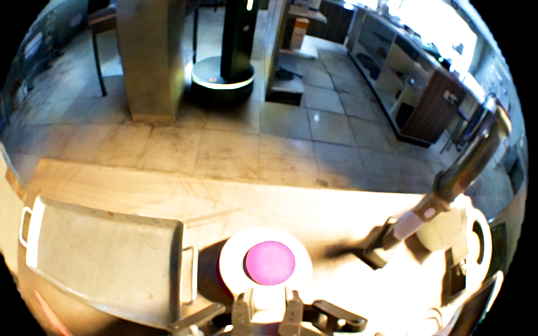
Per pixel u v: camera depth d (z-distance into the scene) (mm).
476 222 350
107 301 239
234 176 1458
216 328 147
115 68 1693
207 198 384
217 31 2914
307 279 272
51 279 210
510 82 1540
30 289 156
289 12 1284
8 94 1182
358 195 430
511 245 486
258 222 372
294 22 1451
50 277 213
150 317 245
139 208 351
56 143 1372
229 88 1644
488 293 72
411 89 1726
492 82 2965
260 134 1705
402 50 1678
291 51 1552
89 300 224
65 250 262
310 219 387
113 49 2457
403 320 272
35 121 1476
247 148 1608
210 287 297
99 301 233
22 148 1232
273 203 396
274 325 125
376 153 1789
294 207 397
